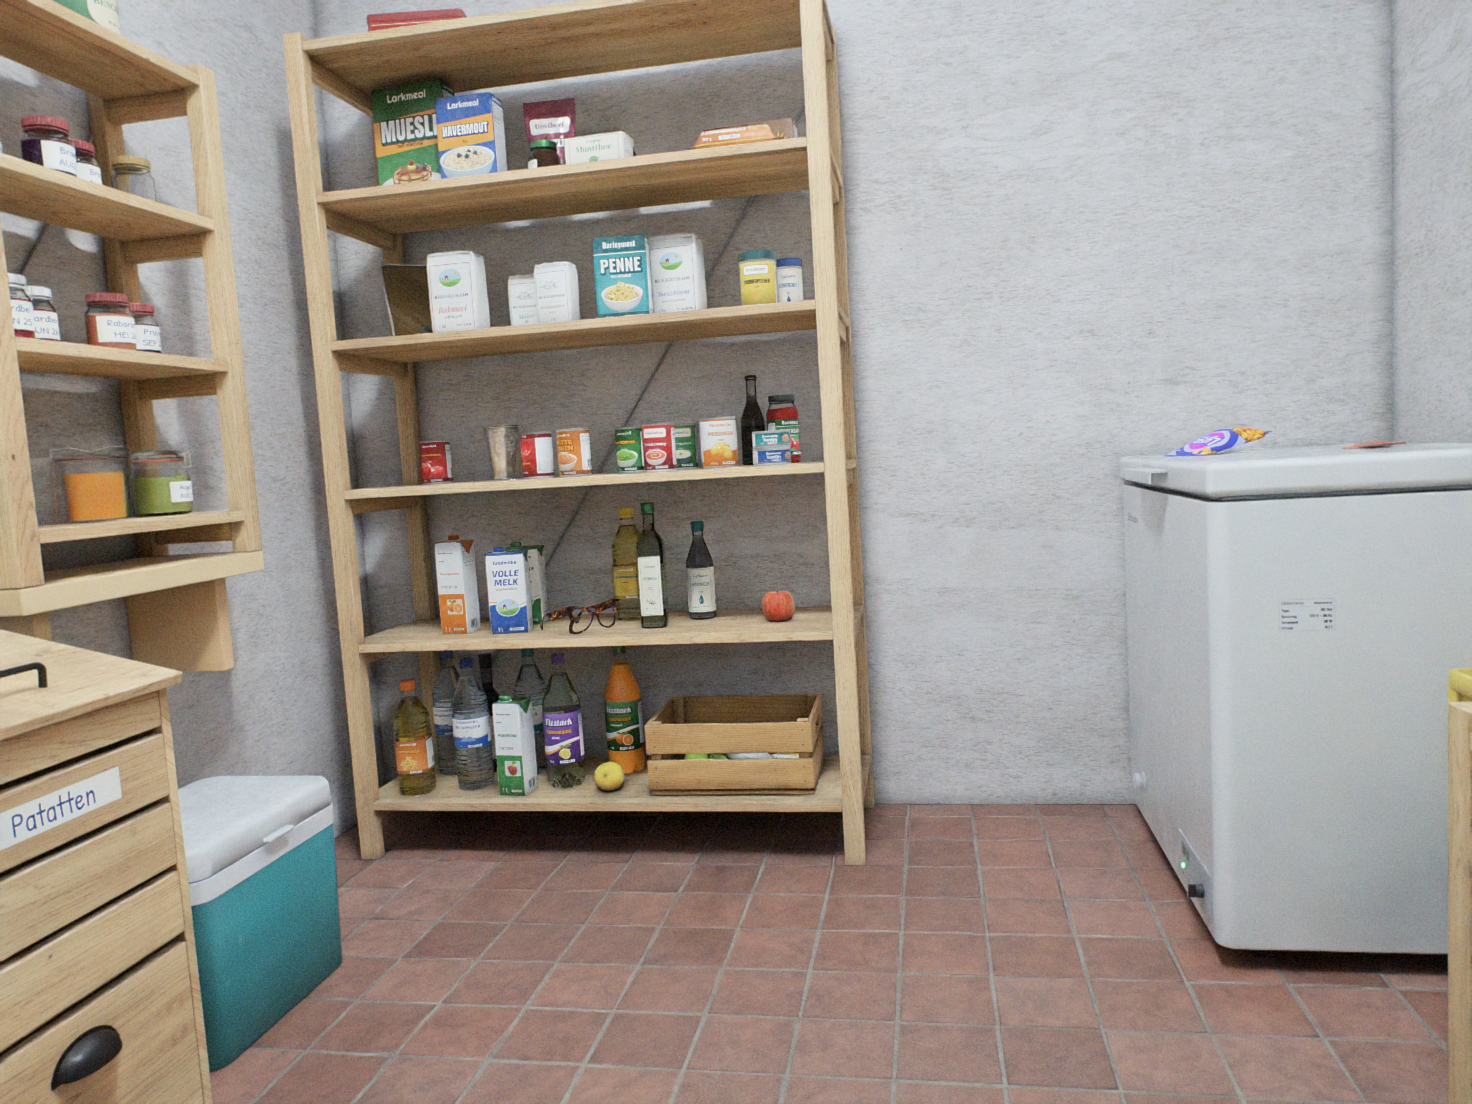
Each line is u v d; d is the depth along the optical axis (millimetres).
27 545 1516
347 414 2818
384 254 2739
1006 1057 1553
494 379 2758
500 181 2290
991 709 2612
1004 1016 1663
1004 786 2625
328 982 1912
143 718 1372
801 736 2338
